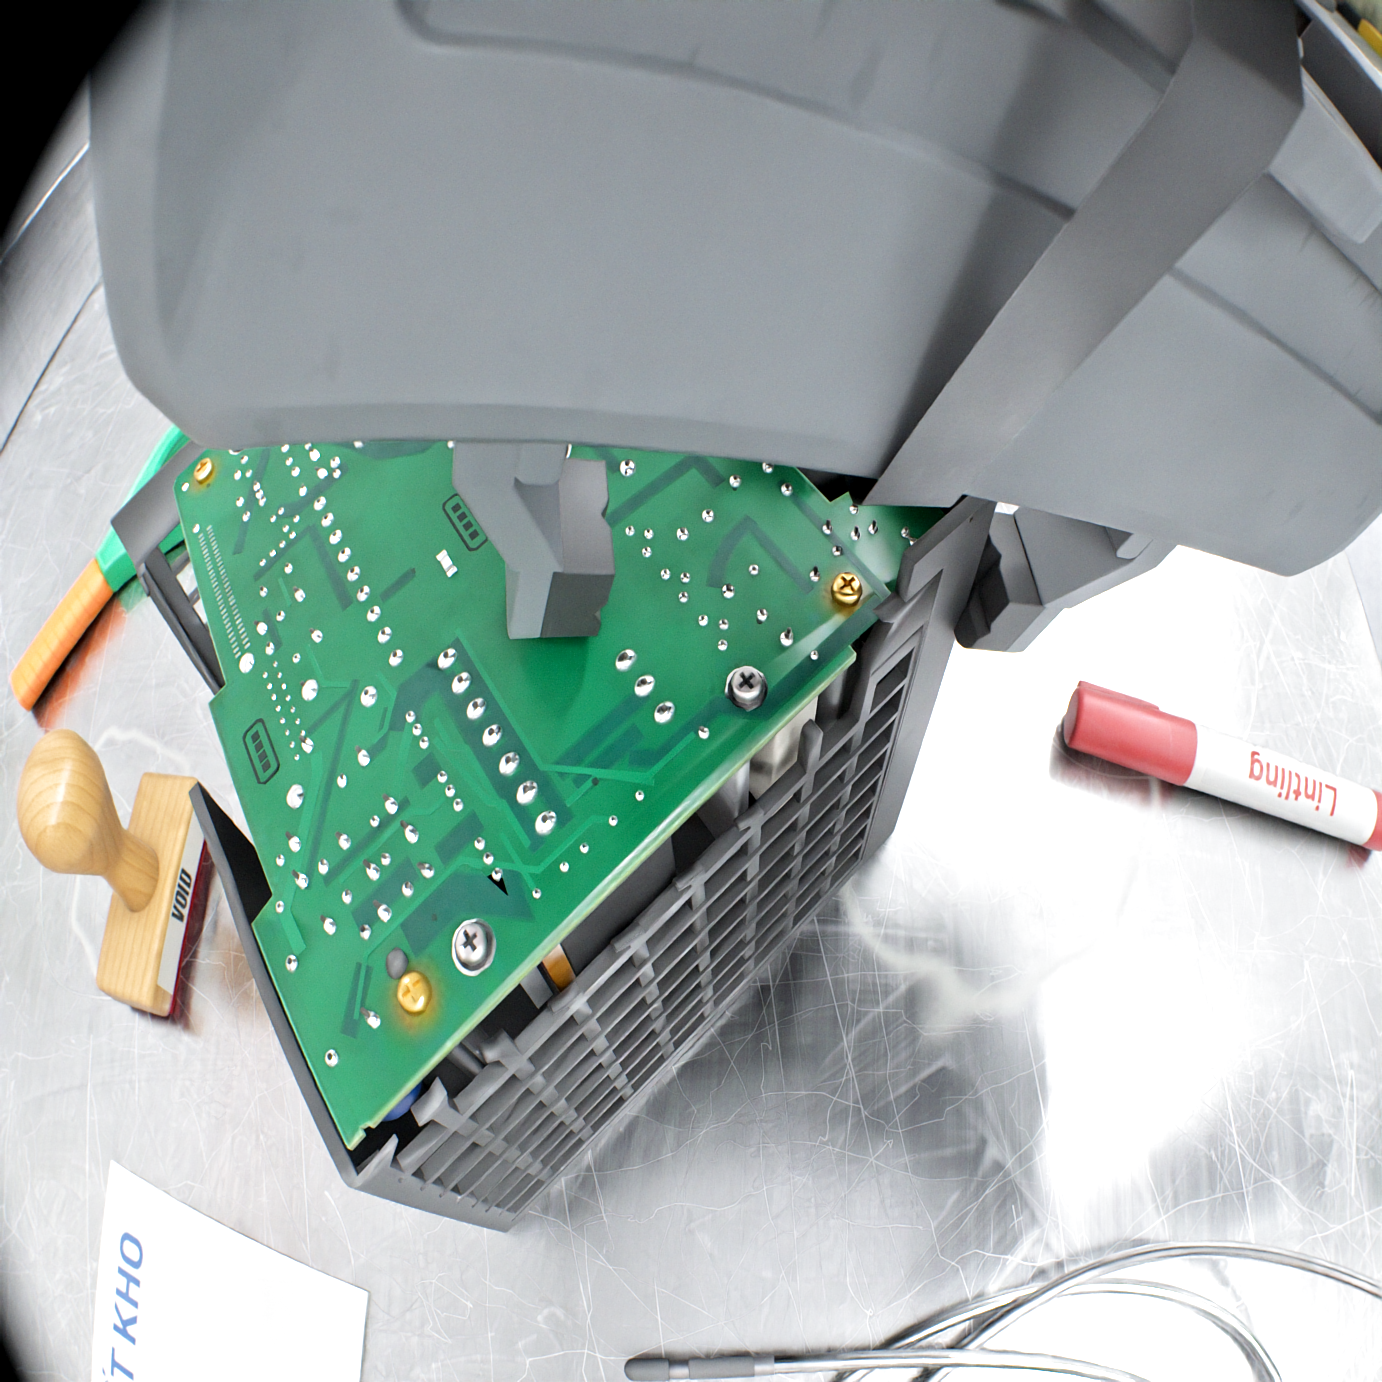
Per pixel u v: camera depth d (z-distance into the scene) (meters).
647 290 0.068
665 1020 0.180
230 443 0.064
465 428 0.075
